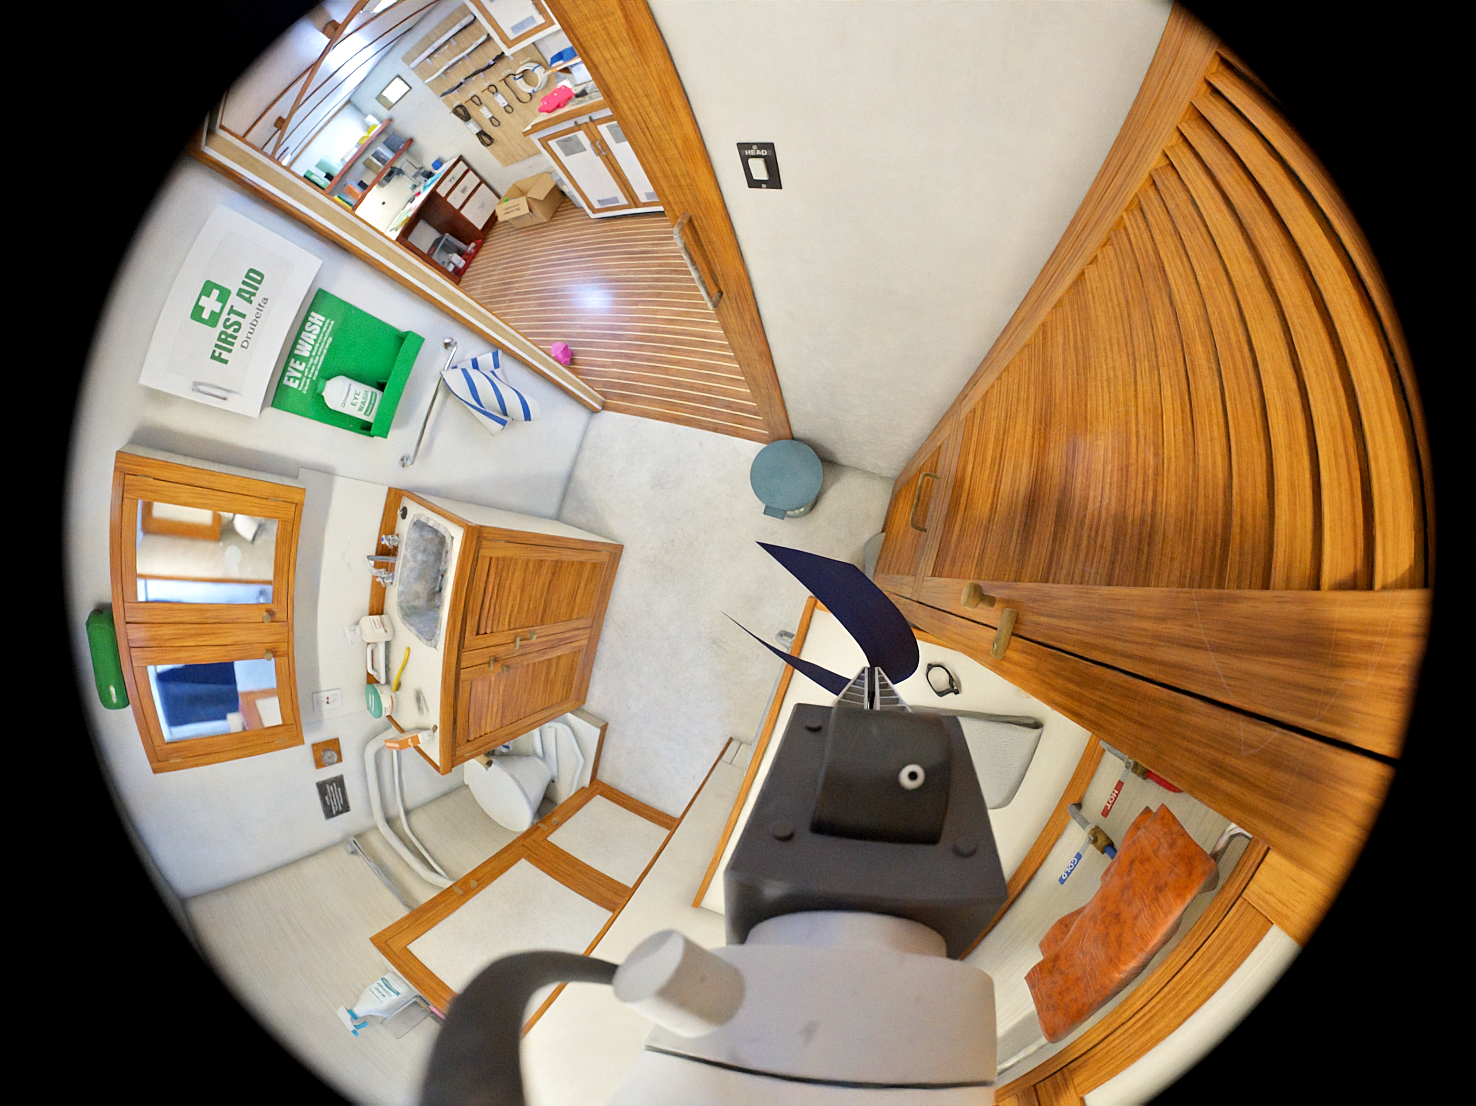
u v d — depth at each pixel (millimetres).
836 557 1485
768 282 547
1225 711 58
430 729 824
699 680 1553
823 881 64
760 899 65
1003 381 430
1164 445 127
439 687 821
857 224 367
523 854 964
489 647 987
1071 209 202
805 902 62
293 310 331
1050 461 275
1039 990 142
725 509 1586
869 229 369
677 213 436
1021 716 520
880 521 1461
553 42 692
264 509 399
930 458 850
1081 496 220
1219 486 88
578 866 1026
